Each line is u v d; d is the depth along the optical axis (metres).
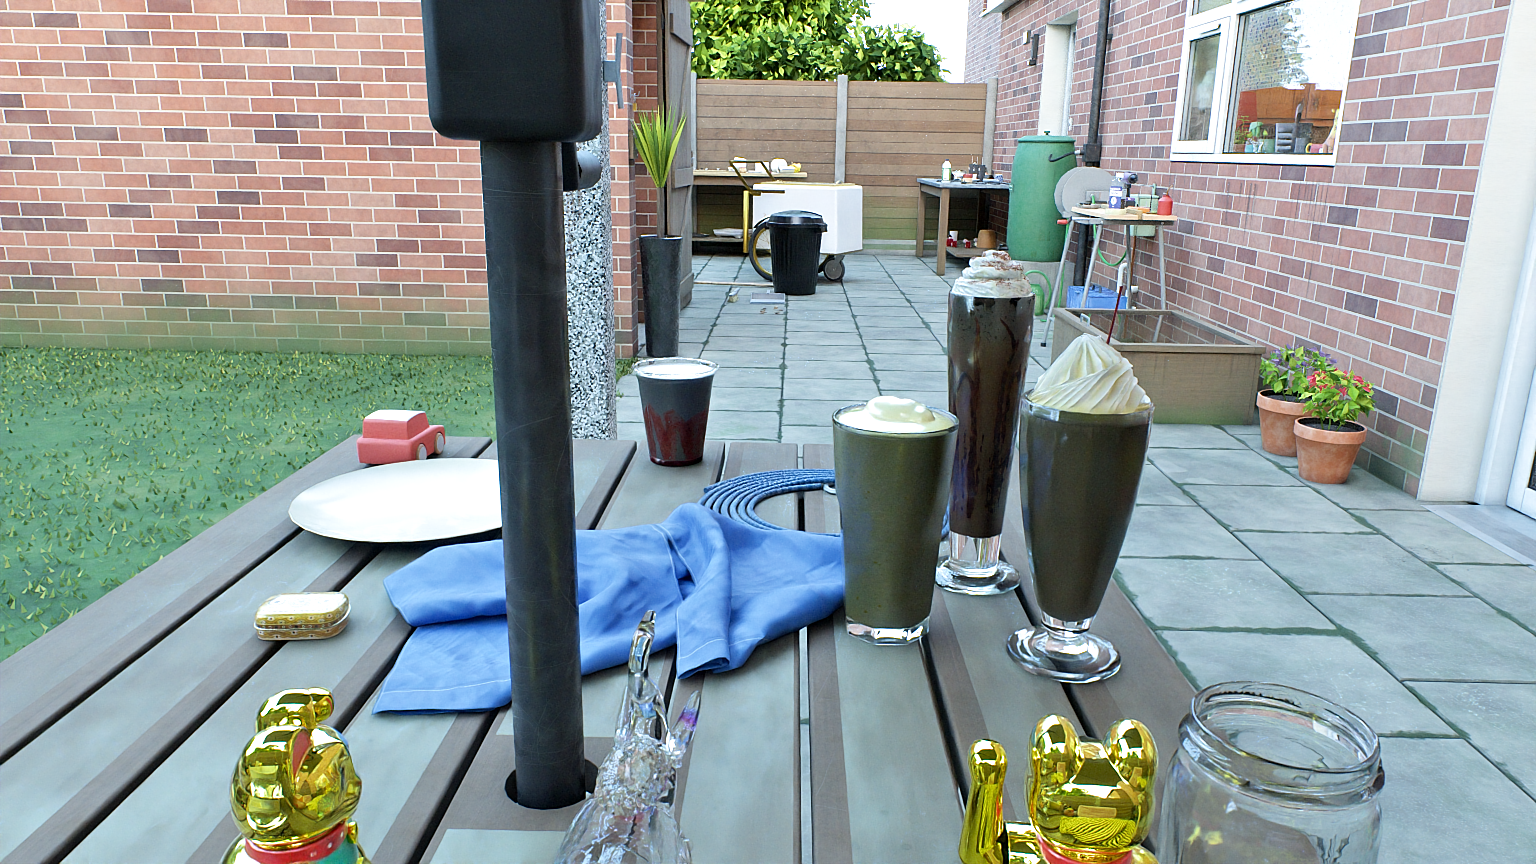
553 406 0.506
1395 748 1.966
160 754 0.598
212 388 4.593
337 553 0.889
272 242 5.319
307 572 0.849
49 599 2.508
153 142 5.195
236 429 4.009
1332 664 2.289
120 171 5.235
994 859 0.395
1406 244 3.492
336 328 5.432
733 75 11.370
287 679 0.680
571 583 0.537
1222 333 4.544
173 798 0.555
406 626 0.757
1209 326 4.708
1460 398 3.308
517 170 0.471
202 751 0.598
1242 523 3.161
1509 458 3.306
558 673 0.542
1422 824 1.742
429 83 0.454
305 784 0.374
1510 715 2.089
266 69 5.095
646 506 1.019
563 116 0.454
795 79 11.155
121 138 5.193
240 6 5.020
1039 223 7.302
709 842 0.527
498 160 0.471
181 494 3.265
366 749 0.603
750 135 10.825
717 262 10.130
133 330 5.451
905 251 11.111
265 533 0.932
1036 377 5.172
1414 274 3.443
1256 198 4.631
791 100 10.727
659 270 5.349
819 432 4.097
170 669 0.690
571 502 0.529
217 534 0.928
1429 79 3.383
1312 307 4.114
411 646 0.722
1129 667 0.715
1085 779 0.377
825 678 0.693
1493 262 3.193
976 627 0.771
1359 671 2.260
